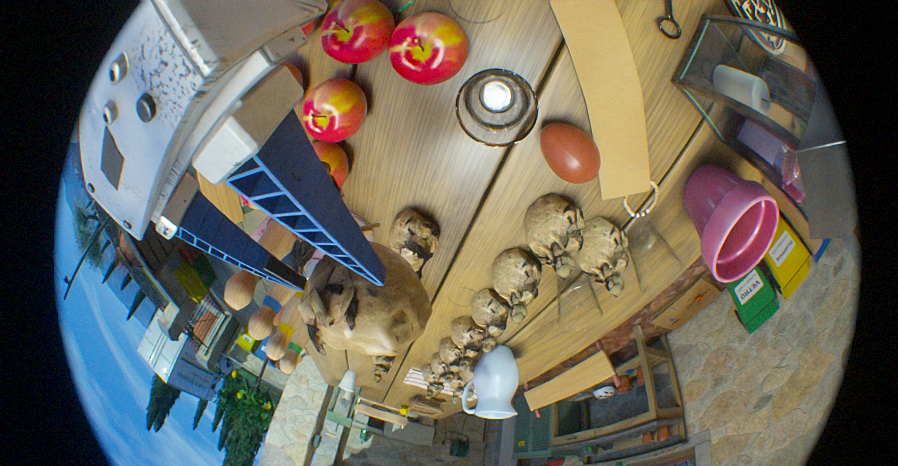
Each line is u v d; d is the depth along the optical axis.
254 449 12.218
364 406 1.674
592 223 0.321
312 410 1.482
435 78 0.187
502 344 0.624
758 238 0.166
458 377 0.749
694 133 0.203
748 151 0.123
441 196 0.344
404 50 0.164
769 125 0.054
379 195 0.356
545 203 0.305
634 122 0.219
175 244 1.435
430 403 1.062
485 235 0.380
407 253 0.322
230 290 0.218
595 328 0.515
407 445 3.811
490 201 0.338
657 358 1.591
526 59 0.205
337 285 0.112
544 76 0.230
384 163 0.318
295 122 0.052
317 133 0.226
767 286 0.695
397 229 0.345
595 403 2.349
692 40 0.117
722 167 0.210
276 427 1.257
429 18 0.143
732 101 0.088
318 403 1.539
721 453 0.651
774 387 0.471
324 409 1.672
